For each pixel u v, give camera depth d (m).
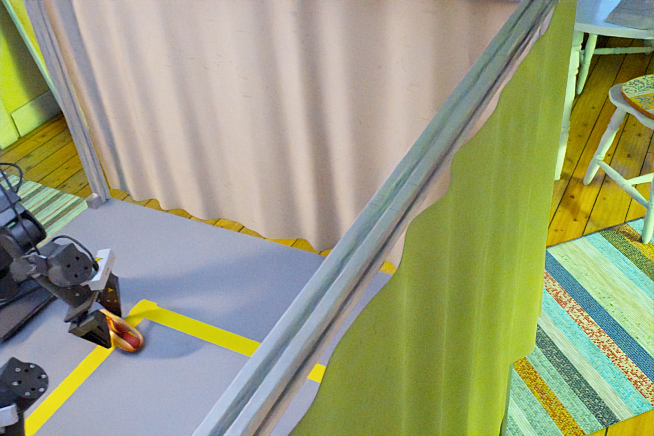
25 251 1.276
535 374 2.167
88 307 1.311
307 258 1.562
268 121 1.425
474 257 0.761
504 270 0.948
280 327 0.488
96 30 1.526
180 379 1.318
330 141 1.398
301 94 1.335
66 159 3.502
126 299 1.511
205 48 1.413
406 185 0.609
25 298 1.505
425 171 0.624
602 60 3.802
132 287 1.541
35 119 3.789
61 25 1.576
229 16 1.313
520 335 1.243
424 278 0.622
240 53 1.350
